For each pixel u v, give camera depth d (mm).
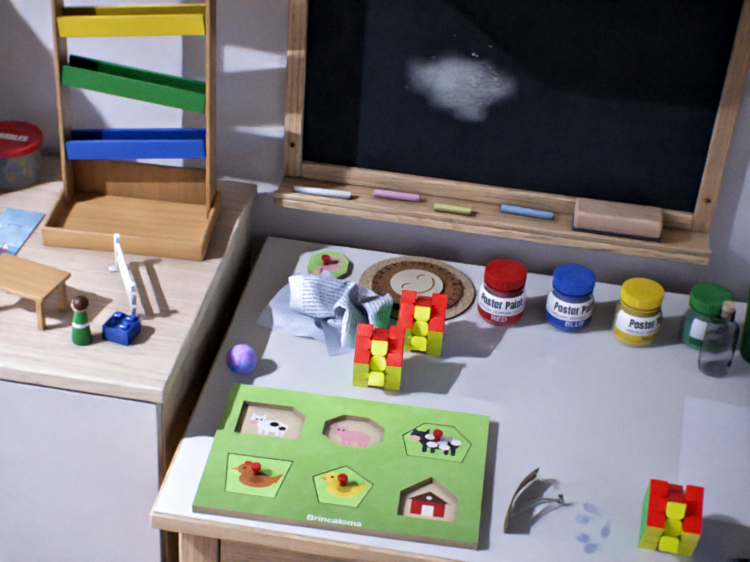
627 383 1754
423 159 1882
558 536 1531
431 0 1754
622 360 1792
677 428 1690
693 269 1924
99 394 1590
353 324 1758
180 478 1568
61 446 1641
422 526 1515
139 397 1577
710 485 1611
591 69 1772
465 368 1759
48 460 1657
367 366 1674
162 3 1825
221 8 1816
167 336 1643
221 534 1524
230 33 1834
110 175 1849
